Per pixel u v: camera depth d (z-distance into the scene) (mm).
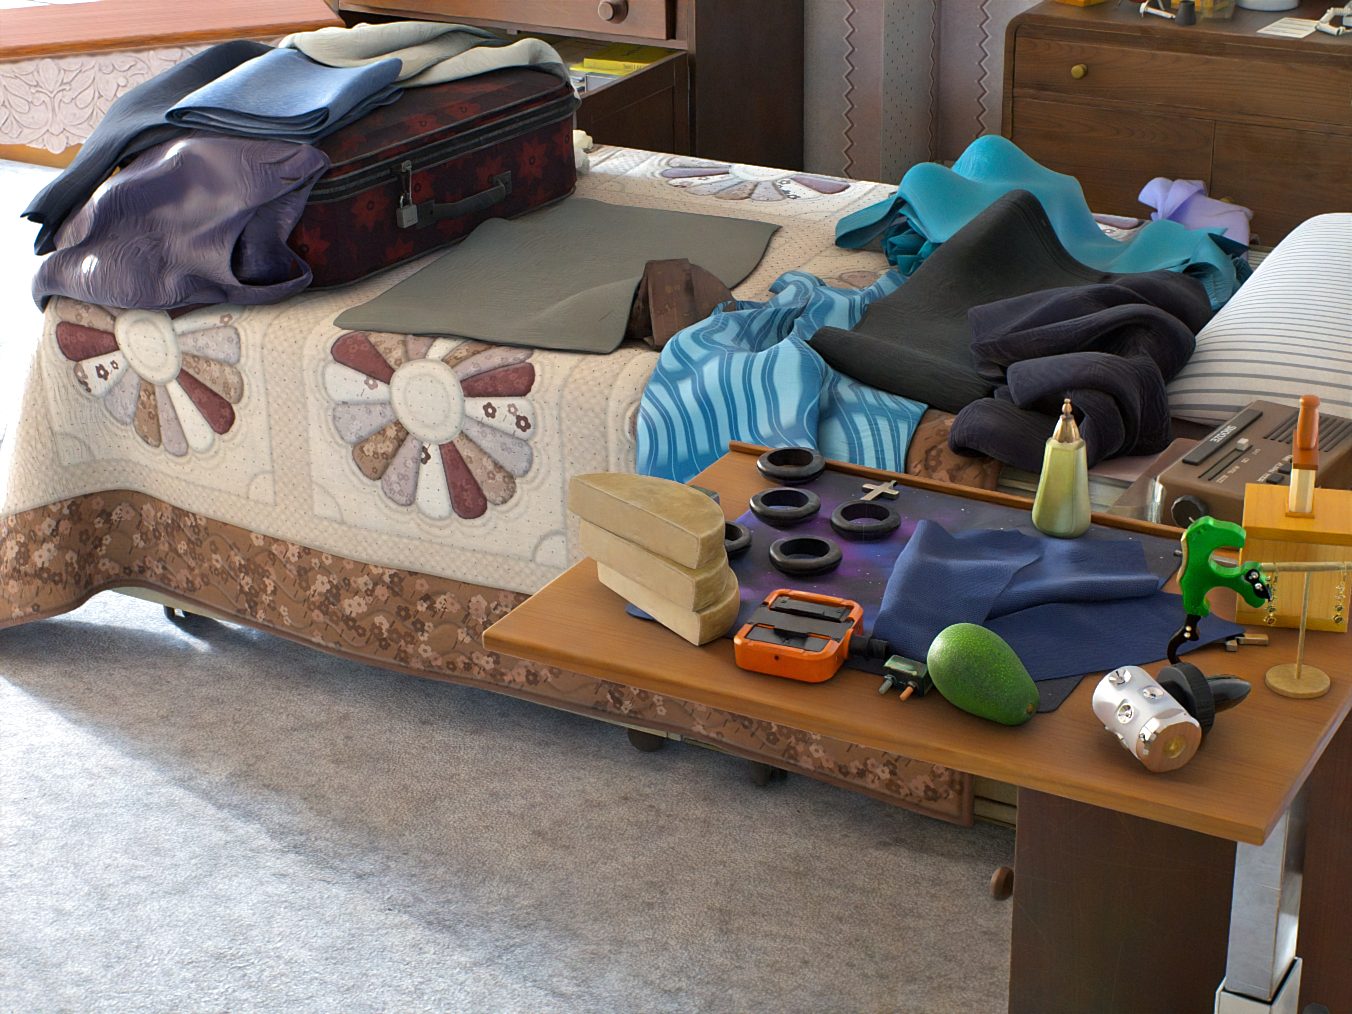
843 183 3629
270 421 3157
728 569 1853
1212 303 2940
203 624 3517
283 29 4484
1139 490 2363
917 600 1807
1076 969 2251
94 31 4455
